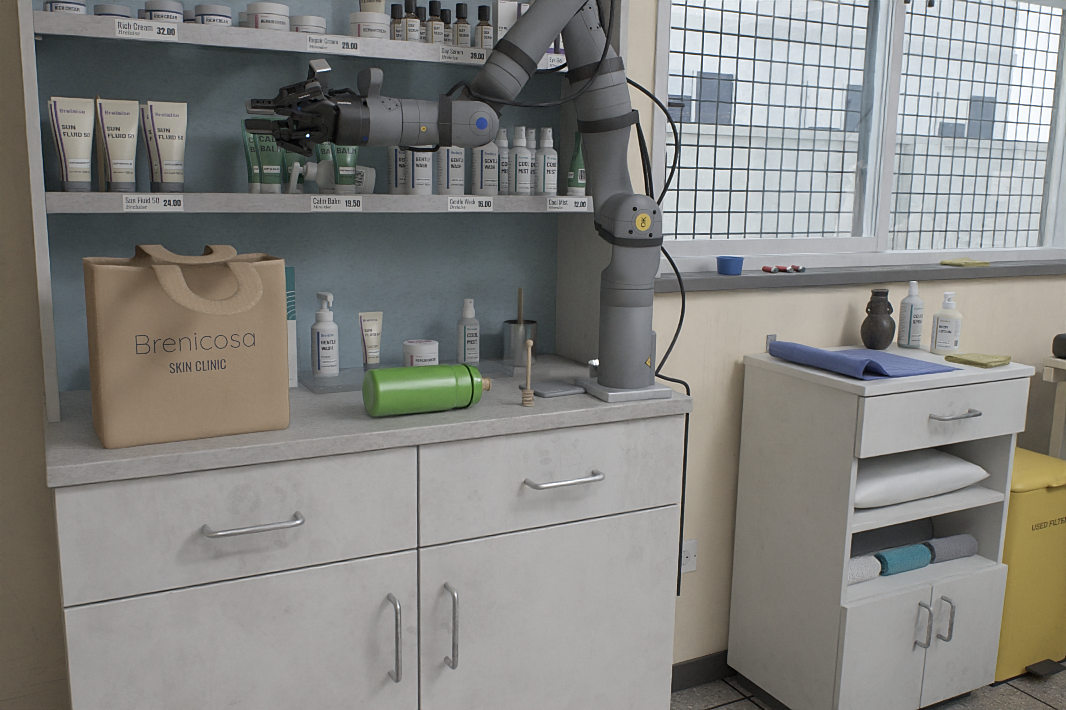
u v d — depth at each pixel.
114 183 1.442
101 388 1.254
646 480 1.648
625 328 1.608
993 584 2.274
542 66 1.675
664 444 1.653
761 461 2.262
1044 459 2.513
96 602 1.266
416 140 1.432
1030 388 2.863
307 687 1.419
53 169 1.542
